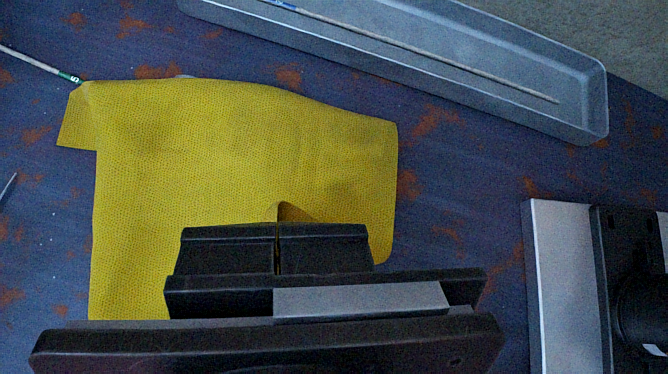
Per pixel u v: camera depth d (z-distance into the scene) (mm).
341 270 100
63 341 71
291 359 78
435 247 304
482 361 89
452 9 355
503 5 436
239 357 75
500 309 300
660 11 376
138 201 258
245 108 282
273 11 335
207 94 280
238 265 98
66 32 296
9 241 245
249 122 278
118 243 248
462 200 321
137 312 246
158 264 259
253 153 270
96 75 291
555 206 316
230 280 89
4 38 284
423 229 307
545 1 414
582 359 282
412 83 334
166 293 85
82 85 268
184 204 271
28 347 229
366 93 333
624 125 386
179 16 320
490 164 337
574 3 405
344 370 82
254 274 92
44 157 266
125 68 298
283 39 319
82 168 269
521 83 366
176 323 84
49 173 263
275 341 77
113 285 241
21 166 261
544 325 284
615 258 302
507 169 339
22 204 254
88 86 260
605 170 362
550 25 443
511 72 368
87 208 262
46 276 244
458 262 305
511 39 370
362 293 89
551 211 314
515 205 330
